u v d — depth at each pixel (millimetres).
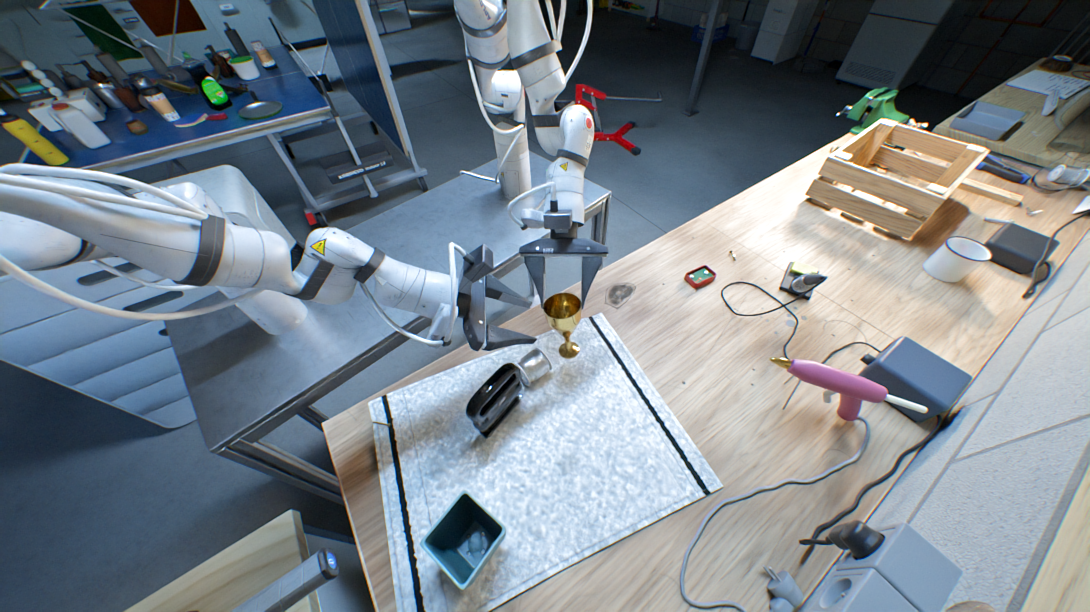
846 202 1031
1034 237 913
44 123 1855
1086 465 338
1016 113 1396
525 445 656
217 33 4707
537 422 683
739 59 4569
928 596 334
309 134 3154
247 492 1451
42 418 1678
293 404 703
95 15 3175
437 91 4136
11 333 1099
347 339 773
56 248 346
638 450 645
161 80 2121
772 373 742
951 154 1063
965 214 1057
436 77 4427
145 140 1813
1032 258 869
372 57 2033
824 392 651
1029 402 502
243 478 1485
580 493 603
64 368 1232
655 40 5168
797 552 548
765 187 1172
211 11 4566
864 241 993
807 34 4466
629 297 883
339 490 957
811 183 1077
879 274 912
